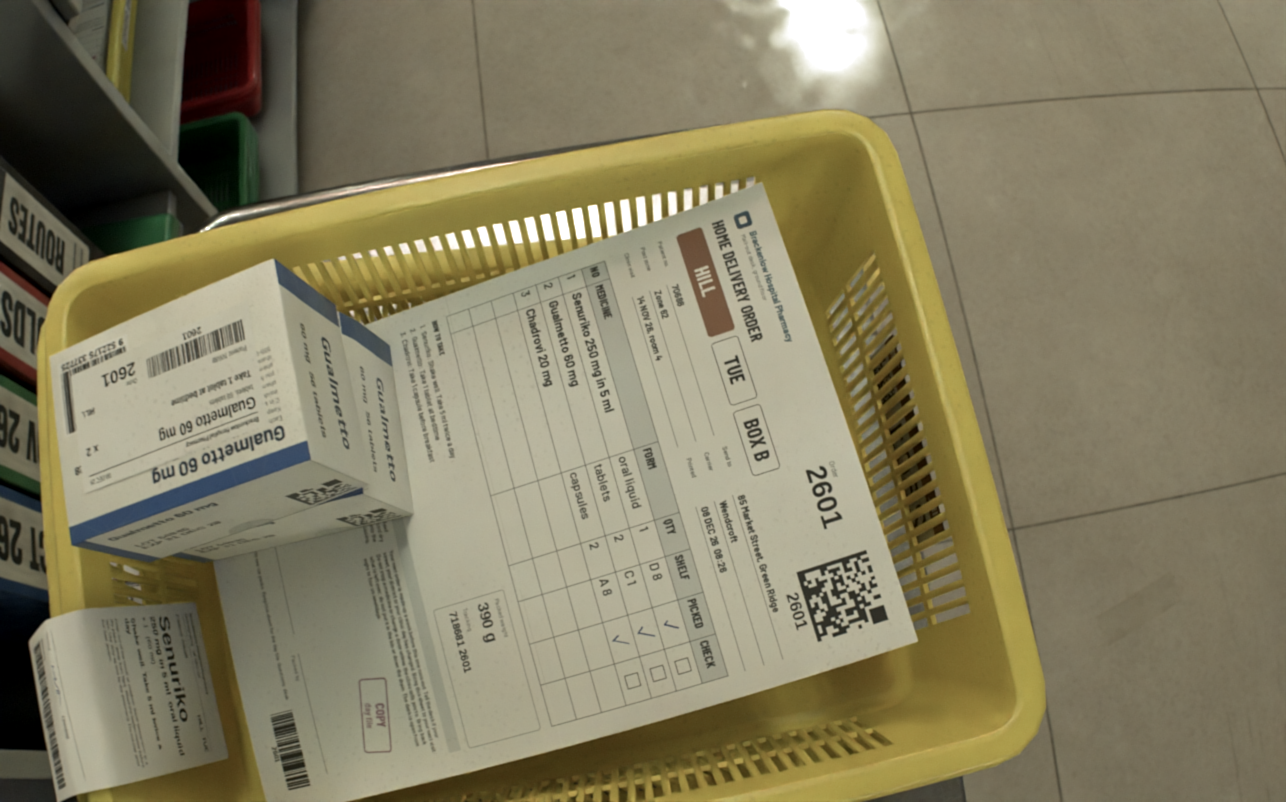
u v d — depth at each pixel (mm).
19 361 718
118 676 341
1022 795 1273
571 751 406
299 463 304
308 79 1566
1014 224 1470
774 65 1545
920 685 399
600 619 370
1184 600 1327
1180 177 1485
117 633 347
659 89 1540
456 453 393
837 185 403
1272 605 1319
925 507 377
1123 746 1282
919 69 1539
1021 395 1407
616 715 362
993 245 1463
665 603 368
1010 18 1561
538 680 369
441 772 367
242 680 387
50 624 333
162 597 389
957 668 368
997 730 324
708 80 1541
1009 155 1499
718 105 1530
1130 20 1560
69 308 366
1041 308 1437
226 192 1376
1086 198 1479
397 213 374
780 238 388
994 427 1397
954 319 1436
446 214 381
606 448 383
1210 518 1354
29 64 767
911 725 364
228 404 312
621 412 385
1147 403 1398
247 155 1312
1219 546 1344
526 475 386
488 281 405
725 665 359
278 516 347
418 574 385
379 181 743
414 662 378
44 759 603
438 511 389
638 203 660
